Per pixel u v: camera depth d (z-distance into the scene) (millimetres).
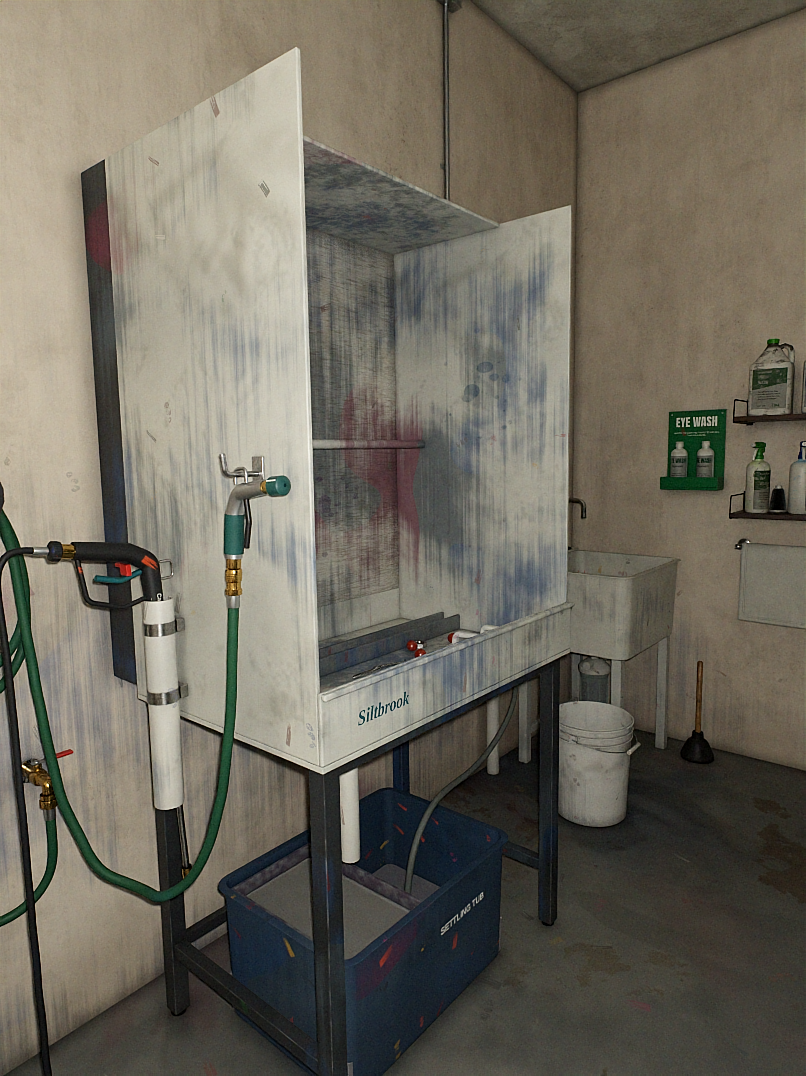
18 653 1420
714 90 2827
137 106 1593
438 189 2454
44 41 1433
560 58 2908
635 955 1825
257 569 1236
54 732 1536
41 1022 1224
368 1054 1436
